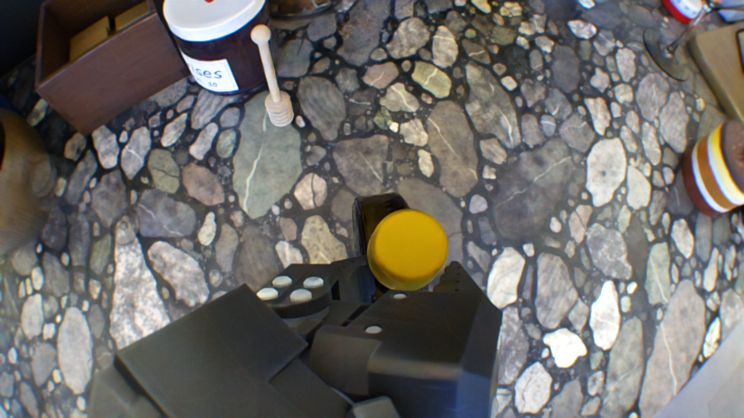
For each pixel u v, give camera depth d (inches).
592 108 13.68
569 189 12.52
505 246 11.82
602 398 10.18
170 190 12.06
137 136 12.67
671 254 11.83
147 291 10.97
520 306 11.22
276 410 2.37
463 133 13.03
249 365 2.56
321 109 13.14
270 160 12.50
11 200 8.79
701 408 39.55
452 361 2.81
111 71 10.96
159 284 11.07
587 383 10.38
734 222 12.35
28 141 9.65
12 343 9.83
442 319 3.56
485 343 3.24
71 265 11.05
